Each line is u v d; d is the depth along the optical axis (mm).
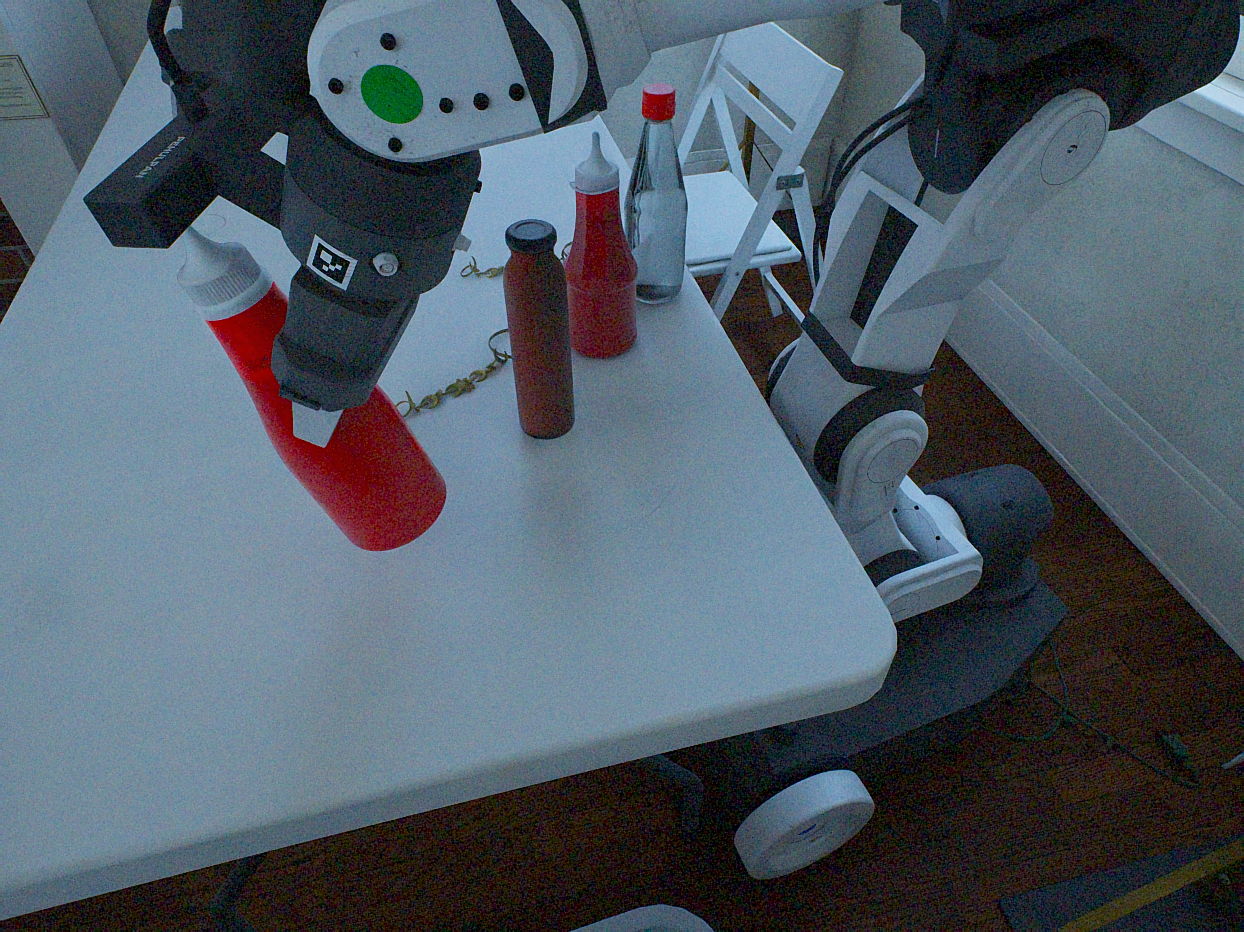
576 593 625
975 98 729
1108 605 1532
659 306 917
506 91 315
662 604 618
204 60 476
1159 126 1433
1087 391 1695
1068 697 1393
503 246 1011
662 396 800
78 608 613
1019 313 1862
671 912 340
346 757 529
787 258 1614
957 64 702
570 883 1170
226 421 768
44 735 541
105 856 487
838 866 1190
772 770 1074
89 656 584
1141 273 1534
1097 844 1219
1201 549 1494
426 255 406
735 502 697
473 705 556
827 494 991
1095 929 1130
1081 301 1688
